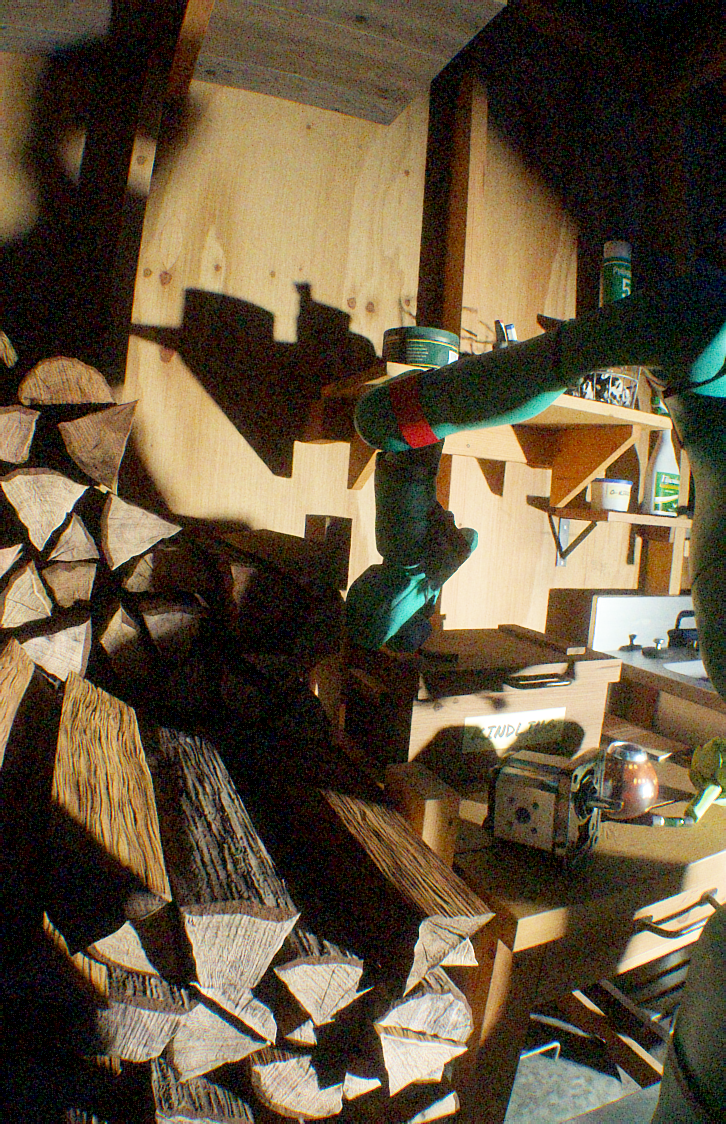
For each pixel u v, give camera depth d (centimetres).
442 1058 42.9
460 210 120.0
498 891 58.8
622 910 59.6
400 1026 42.1
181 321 107.8
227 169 107.5
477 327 130.7
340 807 56.5
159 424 108.3
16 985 30.2
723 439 43.4
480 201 118.7
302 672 77.2
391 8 82.2
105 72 96.3
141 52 93.0
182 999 36.3
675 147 142.0
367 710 94.5
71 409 70.0
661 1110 26.0
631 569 153.9
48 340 99.3
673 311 42.1
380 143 118.3
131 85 98.5
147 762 55.3
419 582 79.8
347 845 52.1
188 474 111.2
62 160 96.0
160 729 63.3
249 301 112.1
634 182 144.9
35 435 65.1
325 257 116.7
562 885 59.9
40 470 64.7
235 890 37.5
